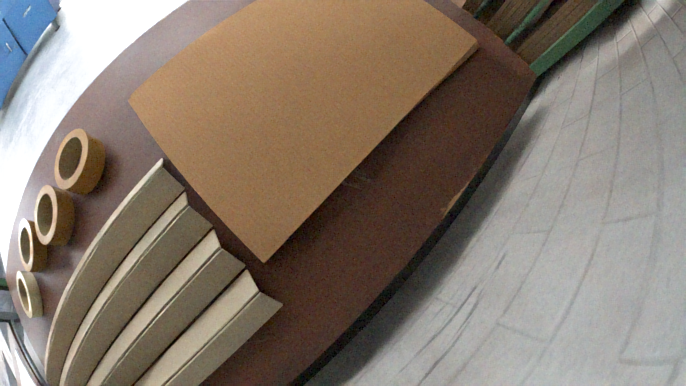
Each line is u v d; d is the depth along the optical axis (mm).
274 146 337
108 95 340
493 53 458
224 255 287
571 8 394
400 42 406
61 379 162
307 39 385
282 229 313
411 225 352
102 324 235
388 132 361
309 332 303
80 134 272
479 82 430
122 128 331
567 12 413
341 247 334
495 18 600
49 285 239
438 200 365
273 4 398
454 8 479
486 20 659
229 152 327
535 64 452
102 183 307
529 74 462
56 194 248
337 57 382
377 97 372
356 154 347
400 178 366
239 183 320
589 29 288
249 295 277
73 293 231
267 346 292
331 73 373
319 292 317
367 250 337
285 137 341
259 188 322
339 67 378
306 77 367
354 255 334
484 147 397
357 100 367
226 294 294
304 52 378
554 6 561
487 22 657
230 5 411
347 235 339
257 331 295
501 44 471
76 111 324
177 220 284
